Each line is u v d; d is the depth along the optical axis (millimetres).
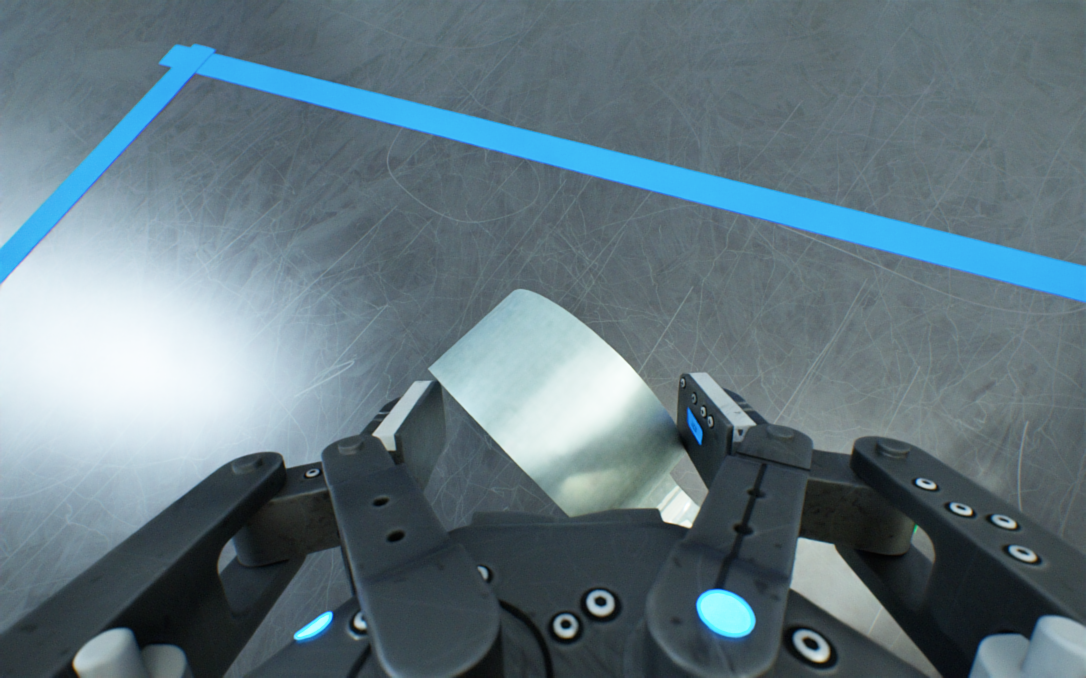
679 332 204
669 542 64
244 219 245
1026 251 206
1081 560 57
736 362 197
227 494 78
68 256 244
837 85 249
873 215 218
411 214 238
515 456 110
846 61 255
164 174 261
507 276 220
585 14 285
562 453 111
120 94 289
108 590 58
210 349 217
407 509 64
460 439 193
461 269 224
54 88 295
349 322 217
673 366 198
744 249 216
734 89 253
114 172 264
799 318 202
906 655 155
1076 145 224
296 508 86
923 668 154
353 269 228
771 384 192
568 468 112
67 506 195
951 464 176
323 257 232
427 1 300
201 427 203
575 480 112
